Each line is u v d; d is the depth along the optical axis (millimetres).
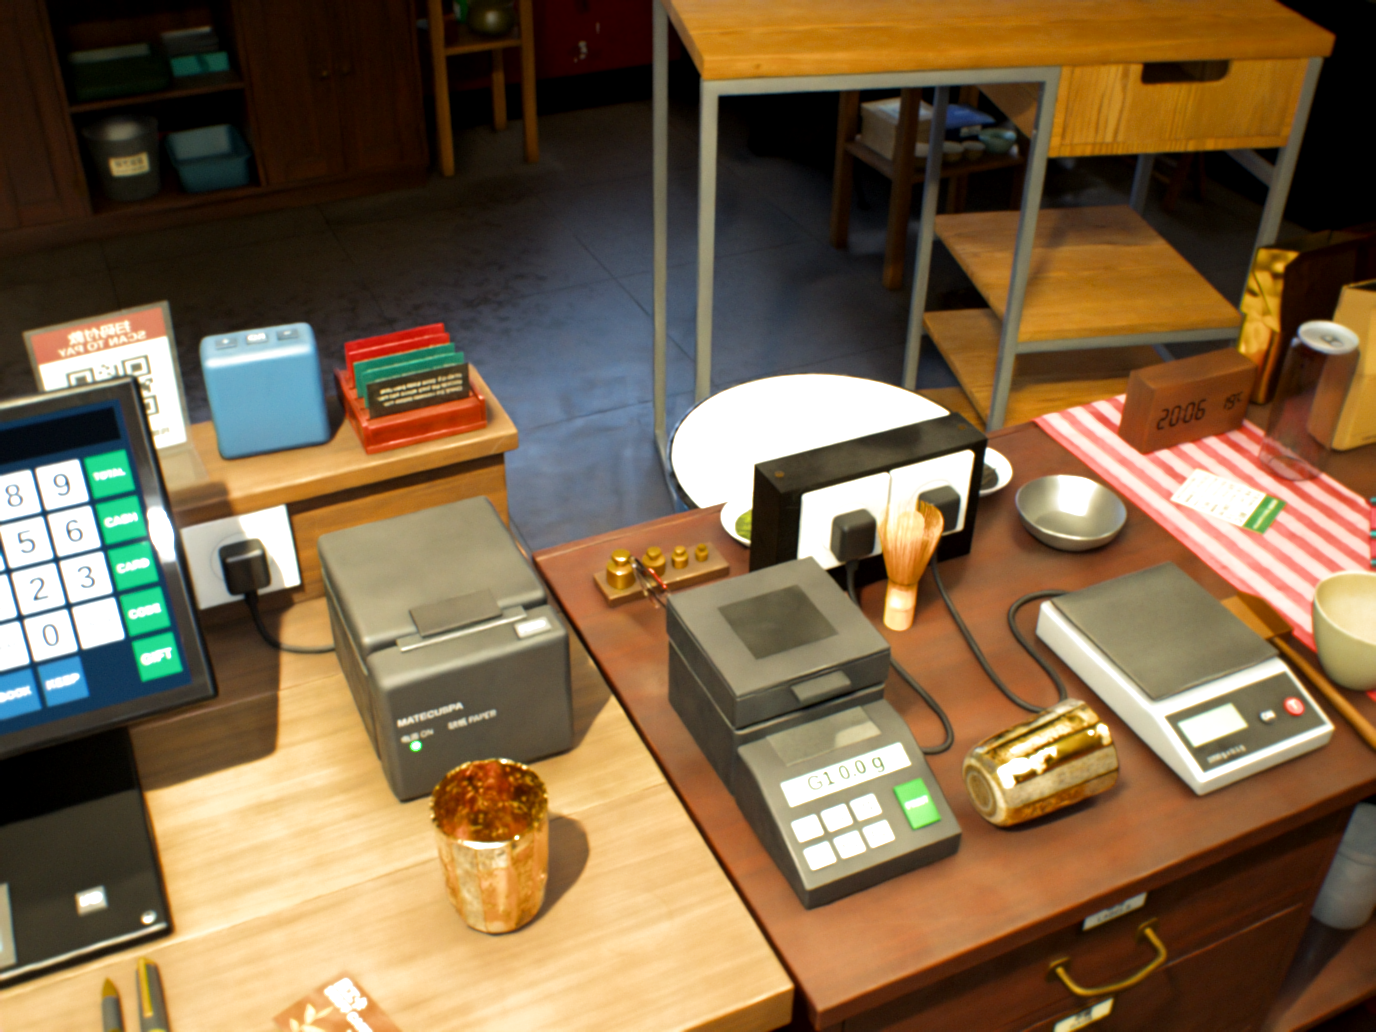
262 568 1135
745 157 4396
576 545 1347
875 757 1046
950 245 2804
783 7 2342
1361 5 3628
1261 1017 1315
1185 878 1086
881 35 2225
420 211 4050
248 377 1113
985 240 2808
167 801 1026
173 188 3960
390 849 992
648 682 1193
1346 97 3741
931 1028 1040
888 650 1064
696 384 2461
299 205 4071
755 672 1037
